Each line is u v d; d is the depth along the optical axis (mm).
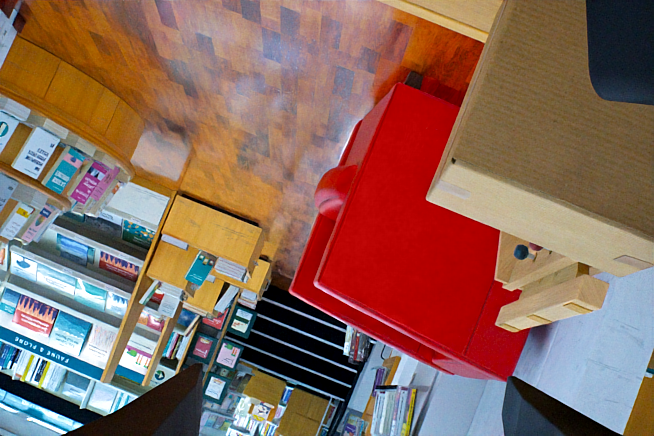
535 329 3764
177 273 8440
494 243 3463
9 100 5214
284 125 4947
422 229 3437
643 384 3693
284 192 6640
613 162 471
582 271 1974
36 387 12528
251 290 10555
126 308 8487
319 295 4006
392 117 3464
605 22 356
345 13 3244
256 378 16022
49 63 5351
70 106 5476
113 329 8547
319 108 4423
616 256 519
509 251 2532
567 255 565
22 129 5568
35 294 8567
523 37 478
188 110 5429
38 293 8702
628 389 2887
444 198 548
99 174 5826
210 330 12720
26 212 5813
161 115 5814
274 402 15981
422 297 3418
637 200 469
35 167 5445
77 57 5228
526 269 2348
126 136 5954
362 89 3935
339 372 13973
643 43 347
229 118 5246
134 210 8384
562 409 221
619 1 350
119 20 4288
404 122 3467
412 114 3472
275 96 4509
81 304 8700
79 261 8567
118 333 8423
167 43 4351
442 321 3420
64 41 5004
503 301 3451
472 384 4280
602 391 2885
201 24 3919
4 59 4873
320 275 3391
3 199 5654
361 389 13070
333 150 5050
